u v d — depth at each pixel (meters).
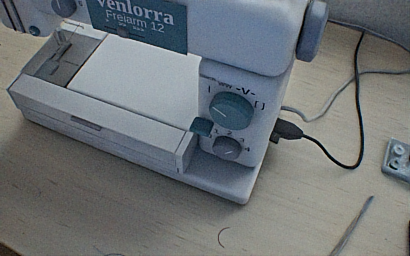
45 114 0.547
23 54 0.696
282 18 0.323
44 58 0.571
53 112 0.529
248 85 0.383
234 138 0.466
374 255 0.477
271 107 0.400
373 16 0.736
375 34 0.737
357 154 0.572
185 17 0.350
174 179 0.546
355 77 0.668
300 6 0.340
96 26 0.412
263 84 0.377
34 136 0.586
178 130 0.494
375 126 0.604
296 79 0.662
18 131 0.591
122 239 0.491
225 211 0.517
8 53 0.699
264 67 0.363
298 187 0.539
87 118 0.504
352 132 0.596
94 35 0.602
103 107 0.515
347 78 0.666
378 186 0.539
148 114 0.509
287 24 0.324
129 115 0.507
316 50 0.358
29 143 0.578
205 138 0.494
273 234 0.498
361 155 0.564
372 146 0.580
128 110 0.515
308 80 0.661
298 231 0.500
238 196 0.499
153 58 0.570
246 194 0.498
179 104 0.519
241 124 0.408
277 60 0.353
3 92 0.640
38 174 0.546
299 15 0.336
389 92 0.648
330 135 0.593
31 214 0.508
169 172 0.524
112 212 0.514
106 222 0.505
